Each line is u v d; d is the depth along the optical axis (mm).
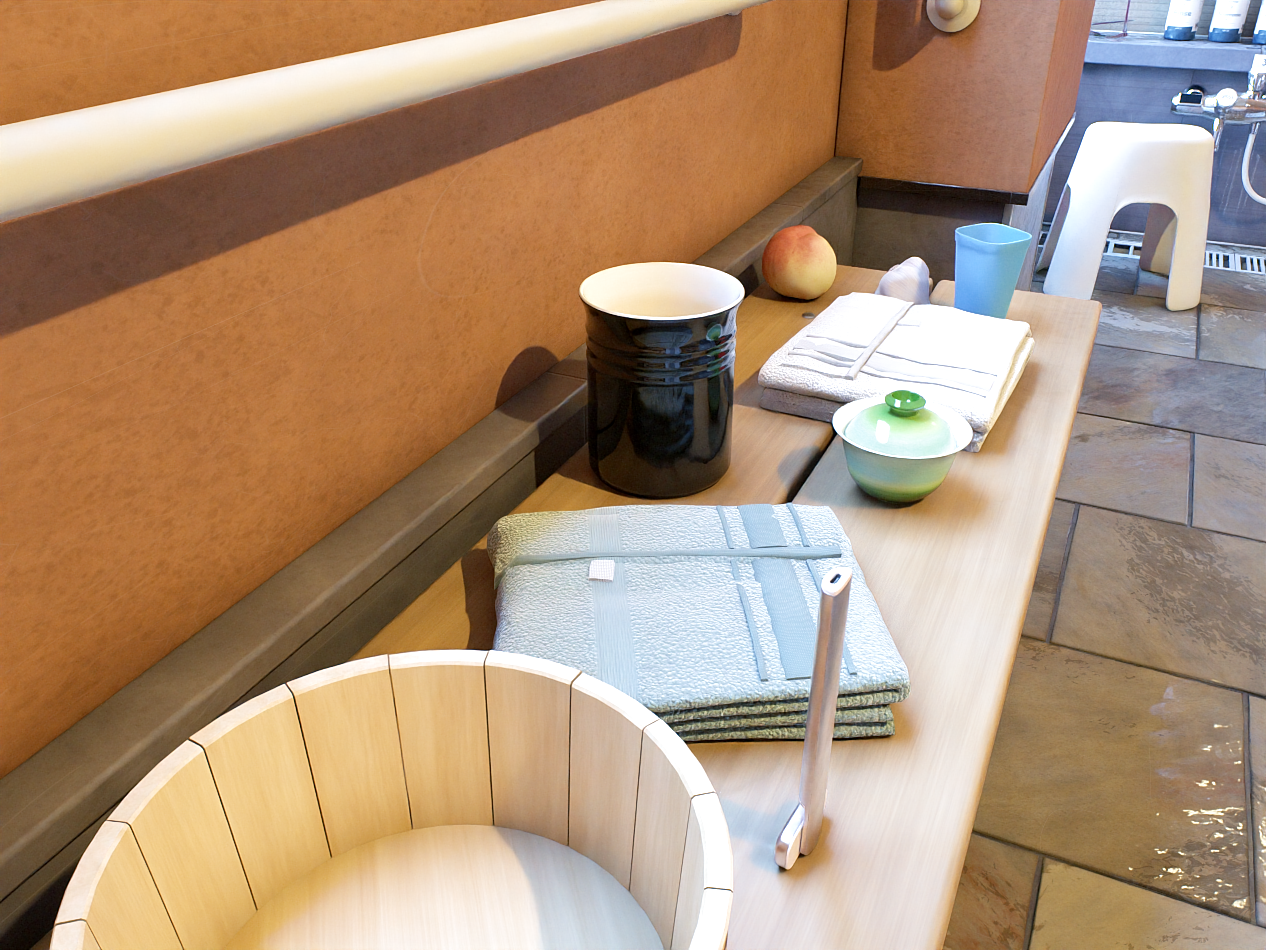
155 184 518
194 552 593
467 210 765
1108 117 2864
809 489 823
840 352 937
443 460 780
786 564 662
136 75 496
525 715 471
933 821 534
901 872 506
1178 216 2363
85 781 504
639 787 442
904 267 1126
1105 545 1591
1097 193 2393
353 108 528
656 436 780
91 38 471
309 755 462
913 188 1597
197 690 560
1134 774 1186
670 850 426
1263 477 1768
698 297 832
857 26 1532
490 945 447
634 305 840
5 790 499
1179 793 1160
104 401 517
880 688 569
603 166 943
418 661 466
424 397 765
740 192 1283
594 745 458
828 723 477
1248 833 1116
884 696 572
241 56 549
